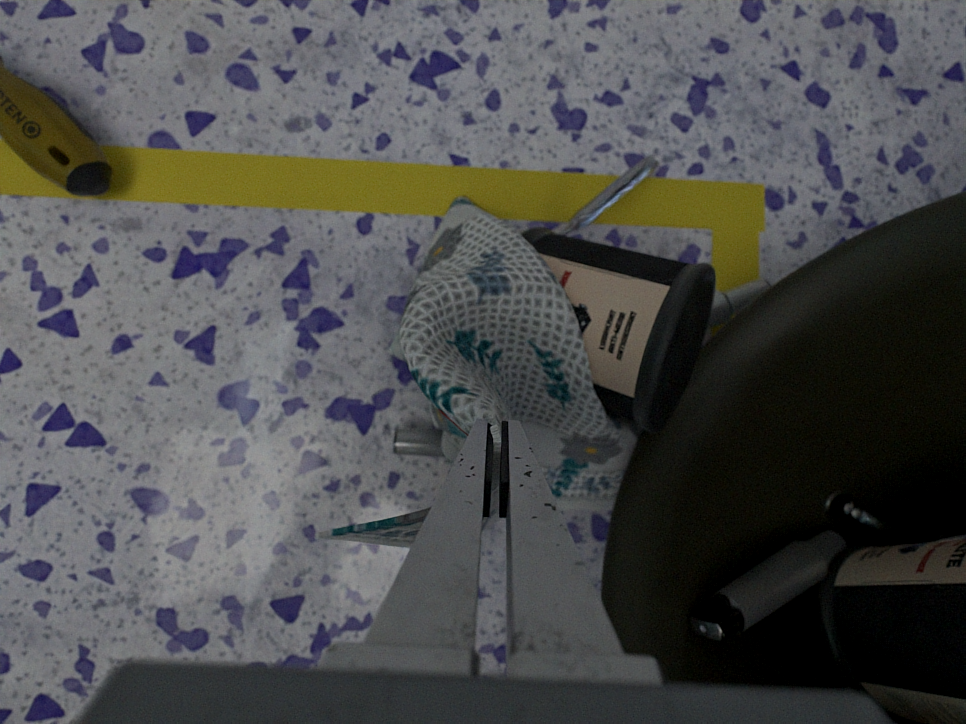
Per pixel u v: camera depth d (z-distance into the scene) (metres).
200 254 0.329
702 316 0.286
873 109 0.381
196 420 0.323
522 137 0.353
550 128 0.356
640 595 0.265
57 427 0.315
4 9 0.325
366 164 0.342
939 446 0.319
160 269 0.326
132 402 0.320
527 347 0.256
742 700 0.060
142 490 0.317
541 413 0.287
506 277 0.230
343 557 0.327
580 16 0.362
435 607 0.093
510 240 0.257
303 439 0.328
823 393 0.308
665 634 0.255
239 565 0.321
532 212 0.351
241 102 0.336
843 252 0.273
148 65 0.332
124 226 0.325
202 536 0.319
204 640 0.316
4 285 0.316
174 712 0.055
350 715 0.056
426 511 0.171
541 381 0.268
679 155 0.364
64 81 0.326
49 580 0.310
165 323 0.324
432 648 0.082
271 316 0.331
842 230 0.373
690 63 0.369
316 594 0.324
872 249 0.265
